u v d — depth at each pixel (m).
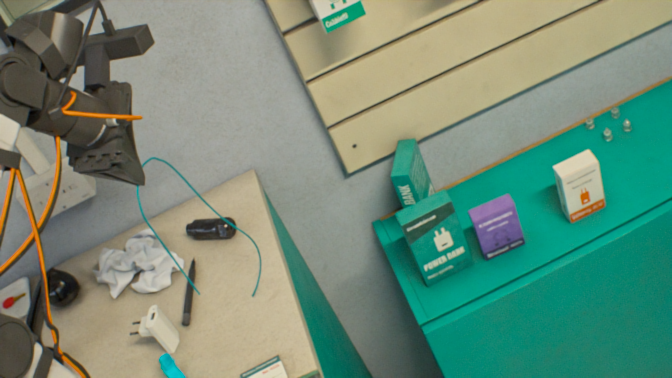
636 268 1.383
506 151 1.543
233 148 1.382
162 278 1.267
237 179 1.405
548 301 1.367
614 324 1.467
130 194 1.382
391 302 1.710
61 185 1.292
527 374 1.483
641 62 1.498
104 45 0.890
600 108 1.540
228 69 1.290
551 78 1.466
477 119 1.479
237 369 1.107
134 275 1.325
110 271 1.307
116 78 1.246
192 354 1.156
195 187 1.409
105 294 1.318
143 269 1.313
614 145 1.459
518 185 1.479
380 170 1.492
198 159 1.377
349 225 1.551
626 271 1.380
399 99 1.386
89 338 1.257
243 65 1.293
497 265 1.369
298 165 1.438
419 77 1.369
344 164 1.439
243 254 1.266
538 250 1.358
